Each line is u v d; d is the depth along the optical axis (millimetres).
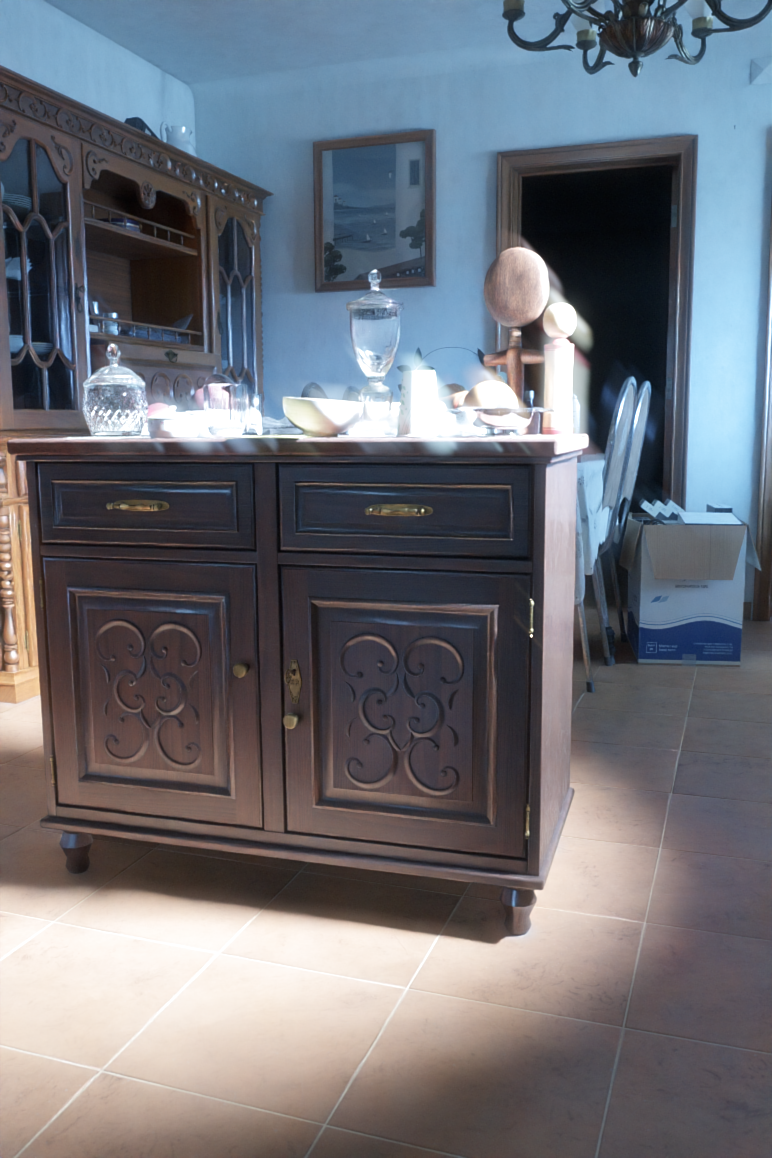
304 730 1781
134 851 2093
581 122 4404
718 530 3549
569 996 1552
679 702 3174
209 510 1768
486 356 1949
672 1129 1253
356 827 1780
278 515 1741
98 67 4248
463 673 1678
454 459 1616
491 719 1676
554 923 1781
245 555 1763
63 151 3422
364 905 1854
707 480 4453
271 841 1834
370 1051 1421
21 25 3788
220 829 1860
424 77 4598
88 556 1854
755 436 4360
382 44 4405
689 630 3624
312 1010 1520
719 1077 1353
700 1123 1264
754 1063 1382
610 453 3182
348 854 1790
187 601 1814
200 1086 1344
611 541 3642
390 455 1638
